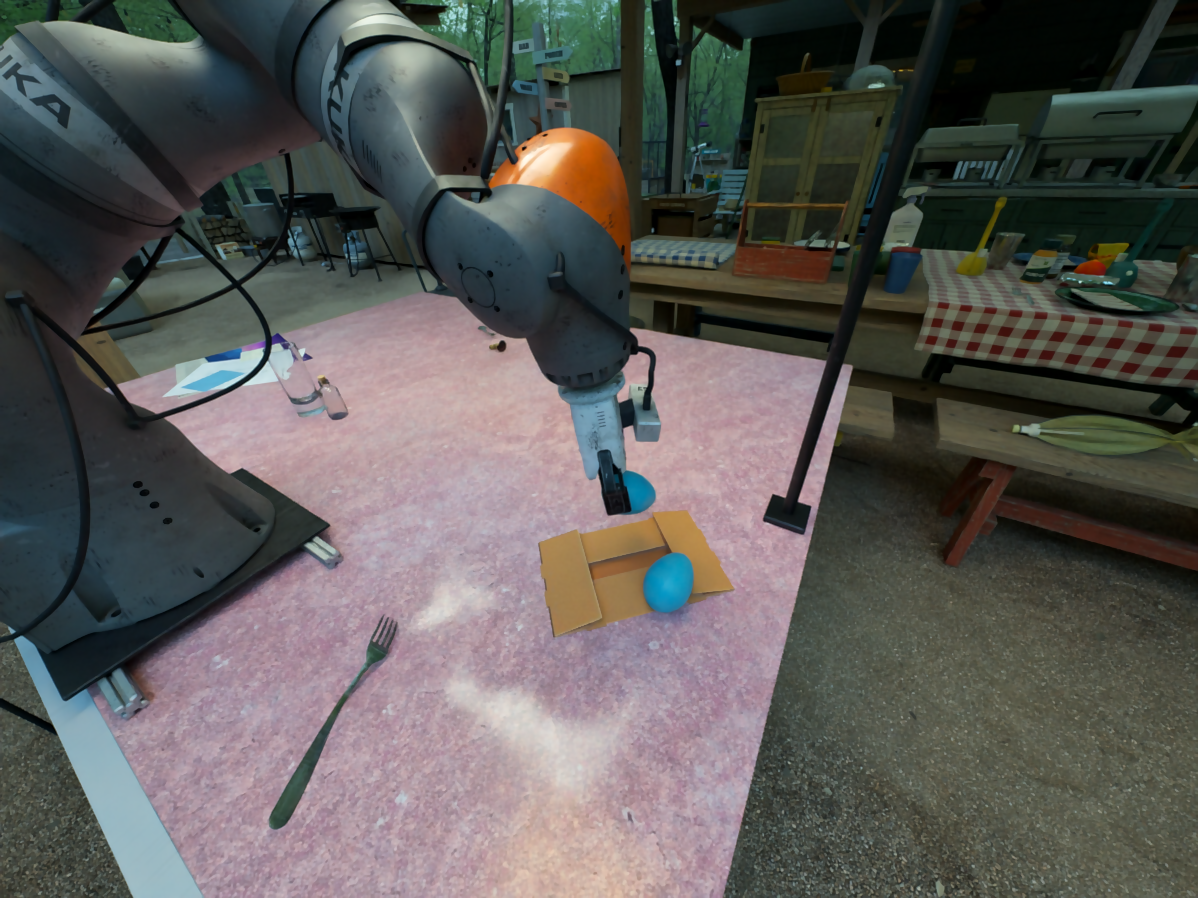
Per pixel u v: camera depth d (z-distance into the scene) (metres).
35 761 1.008
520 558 0.592
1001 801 0.889
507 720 0.422
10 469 0.398
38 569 0.449
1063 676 1.091
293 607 0.538
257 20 0.322
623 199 0.334
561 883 0.326
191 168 0.402
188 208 0.431
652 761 0.389
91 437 0.430
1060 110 2.520
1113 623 1.204
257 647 0.495
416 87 0.316
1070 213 2.641
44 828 0.904
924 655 1.146
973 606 1.262
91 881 0.834
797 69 6.120
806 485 0.699
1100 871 0.800
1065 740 0.975
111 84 0.346
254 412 0.970
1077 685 1.072
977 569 1.370
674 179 5.422
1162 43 4.540
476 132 0.368
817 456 0.764
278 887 0.329
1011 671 1.105
